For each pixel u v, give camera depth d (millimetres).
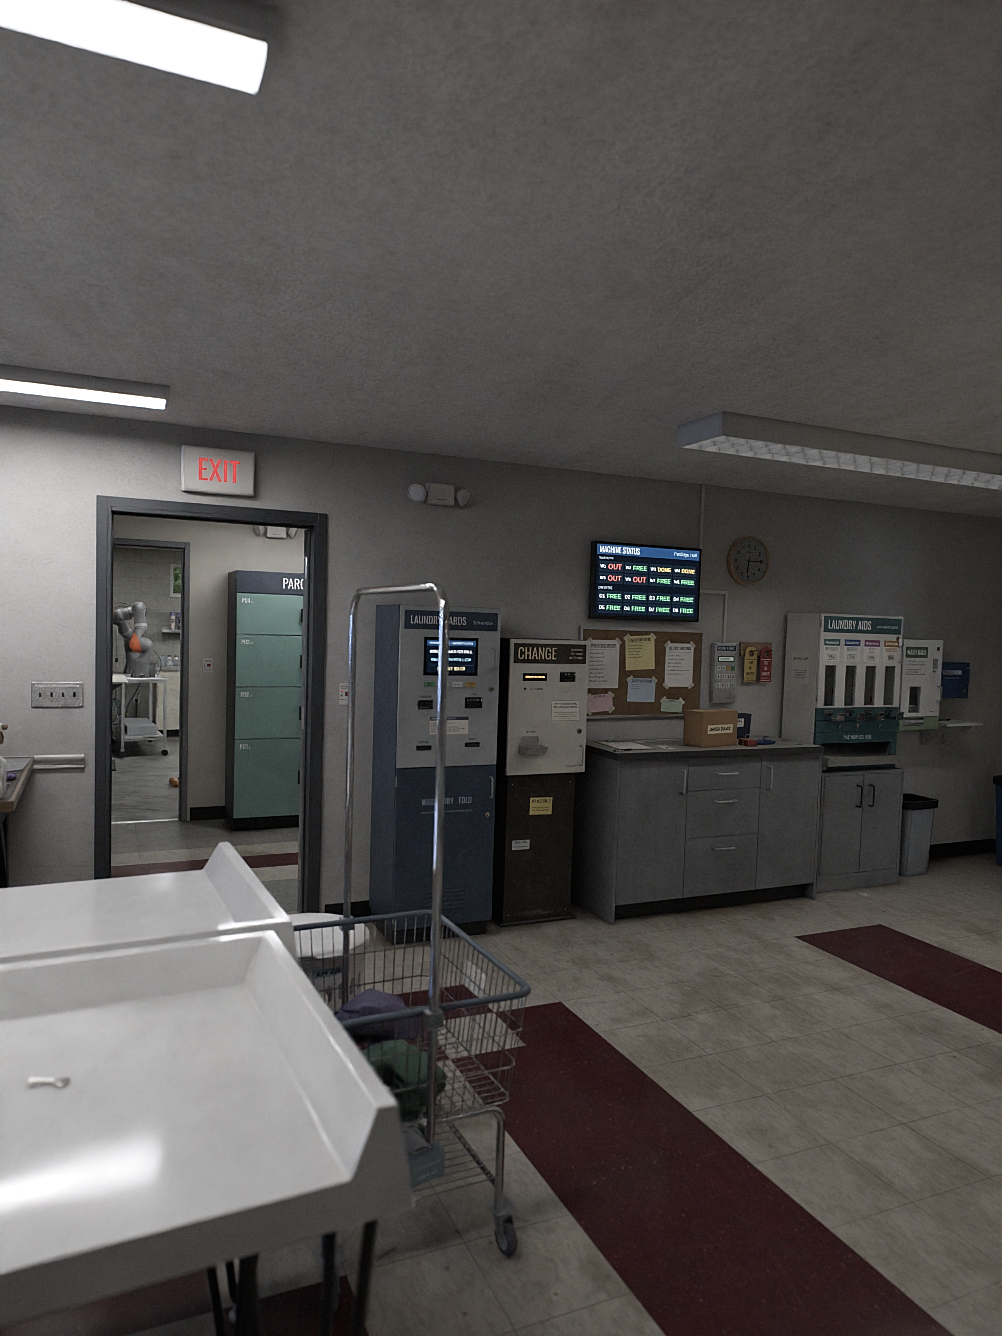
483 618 4403
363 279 2335
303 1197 1144
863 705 5626
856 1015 3729
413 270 2265
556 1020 3590
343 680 4598
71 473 4031
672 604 5315
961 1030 3620
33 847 4066
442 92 1503
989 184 1750
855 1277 2209
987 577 6479
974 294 2309
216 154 1728
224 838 6356
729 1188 2544
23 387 3305
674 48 1371
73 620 4073
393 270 2269
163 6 1242
